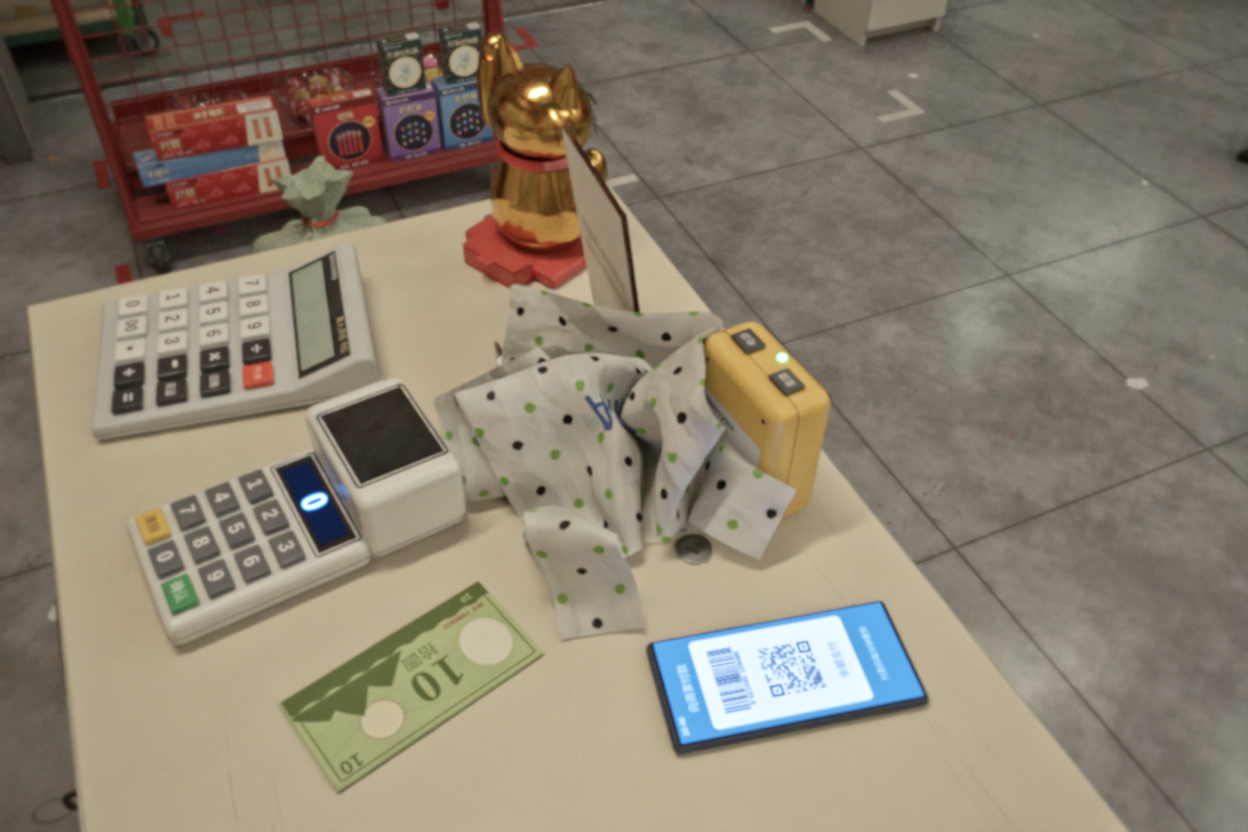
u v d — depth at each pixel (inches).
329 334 32.46
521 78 33.63
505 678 25.63
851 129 115.37
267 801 23.47
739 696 25.07
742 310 93.21
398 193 105.03
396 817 23.27
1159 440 82.93
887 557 28.56
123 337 32.98
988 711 25.37
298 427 31.56
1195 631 70.48
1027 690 67.12
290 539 27.15
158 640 26.31
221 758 24.16
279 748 24.36
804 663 25.74
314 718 24.75
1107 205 105.91
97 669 25.71
